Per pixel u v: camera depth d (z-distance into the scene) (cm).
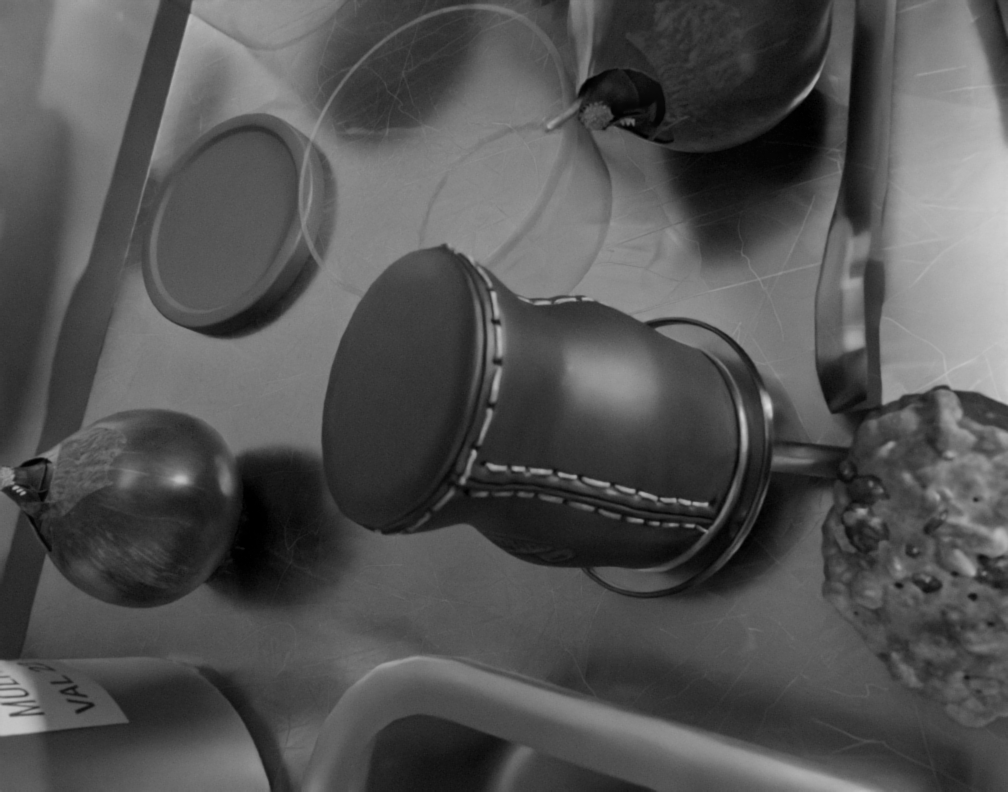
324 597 30.3
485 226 30.9
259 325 35.3
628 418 19.0
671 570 22.6
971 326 22.3
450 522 18.1
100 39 44.0
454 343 17.2
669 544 21.5
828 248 22.2
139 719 26.9
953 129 23.8
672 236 27.2
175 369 37.1
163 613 33.9
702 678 23.5
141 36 46.0
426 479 16.9
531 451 17.9
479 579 27.5
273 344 34.6
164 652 33.4
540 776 24.9
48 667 27.6
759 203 26.0
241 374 35.1
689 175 27.4
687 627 24.0
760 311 25.2
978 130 23.5
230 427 34.6
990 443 18.8
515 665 26.2
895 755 20.8
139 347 38.7
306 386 33.2
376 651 28.7
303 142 35.5
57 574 37.6
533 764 25.1
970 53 24.1
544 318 19.3
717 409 21.3
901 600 19.4
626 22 21.9
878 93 22.4
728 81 22.0
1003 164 22.9
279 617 31.0
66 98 42.6
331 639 29.7
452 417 16.7
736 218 26.3
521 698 18.9
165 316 36.9
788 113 24.0
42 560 42.9
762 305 25.2
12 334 41.0
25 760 23.0
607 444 18.8
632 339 20.1
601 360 19.2
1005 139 23.1
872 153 22.0
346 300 33.3
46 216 42.1
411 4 35.5
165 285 37.7
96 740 25.1
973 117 23.6
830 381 21.2
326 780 20.8
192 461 28.8
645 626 24.6
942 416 19.2
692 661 23.7
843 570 20.6
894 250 23.8
